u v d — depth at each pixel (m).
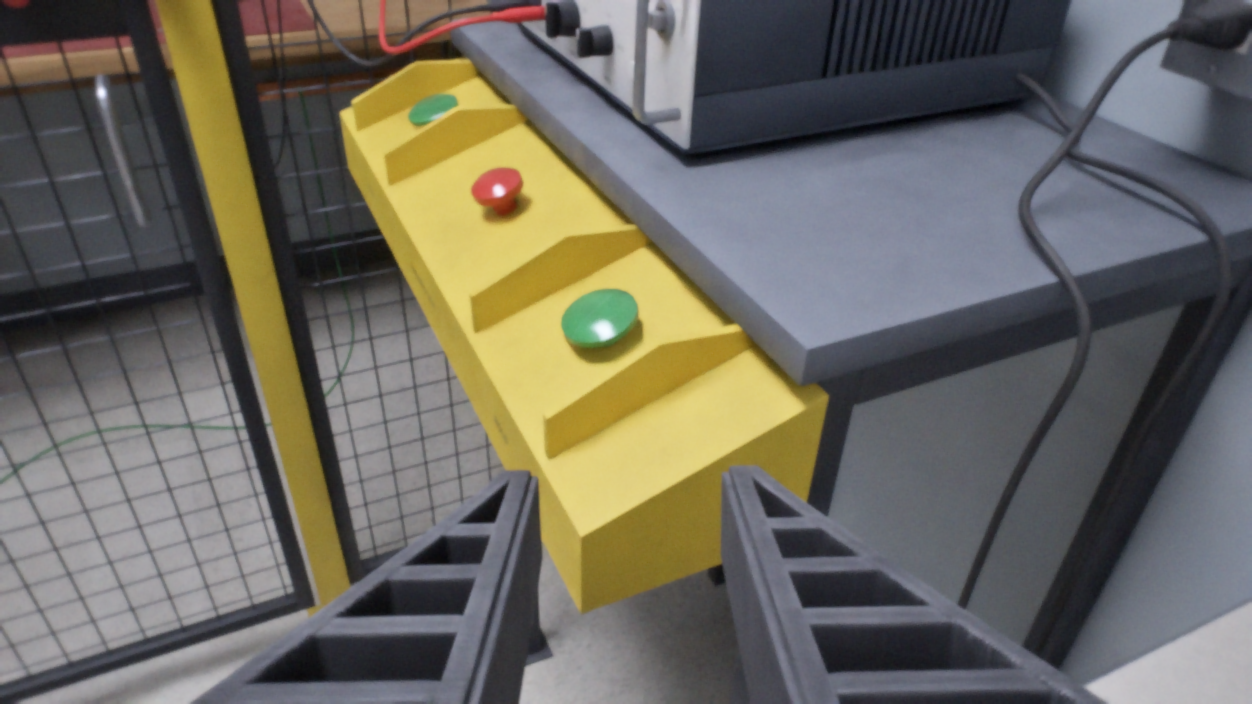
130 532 1.631
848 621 0.081
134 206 0.912
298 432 1.205
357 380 2.022
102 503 1.689
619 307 0.515
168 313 2.223
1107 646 0.830
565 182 0.674
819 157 0.620
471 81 0.853
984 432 0.912
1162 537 0.749
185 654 1.424
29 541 1.607
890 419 1.050
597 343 0.507
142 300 2.240
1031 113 0.704
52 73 1.369
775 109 0.602
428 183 0.729
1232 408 0.667
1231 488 0.682
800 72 0.594
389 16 1.597
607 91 0.680
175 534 1.630
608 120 0.666
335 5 1.647
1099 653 0.841
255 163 0.998
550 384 0.516
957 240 0.524
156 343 2.117
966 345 0.502
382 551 1.611
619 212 0.626
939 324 0.463
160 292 2.249
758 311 0.462
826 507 0.532
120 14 0.854
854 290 0.474
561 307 0.565
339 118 2.208
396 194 0.729
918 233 0.530
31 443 1.820
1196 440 0.700
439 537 0.101
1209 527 0.707
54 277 2.123
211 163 0.965
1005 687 0.071
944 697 0.071
